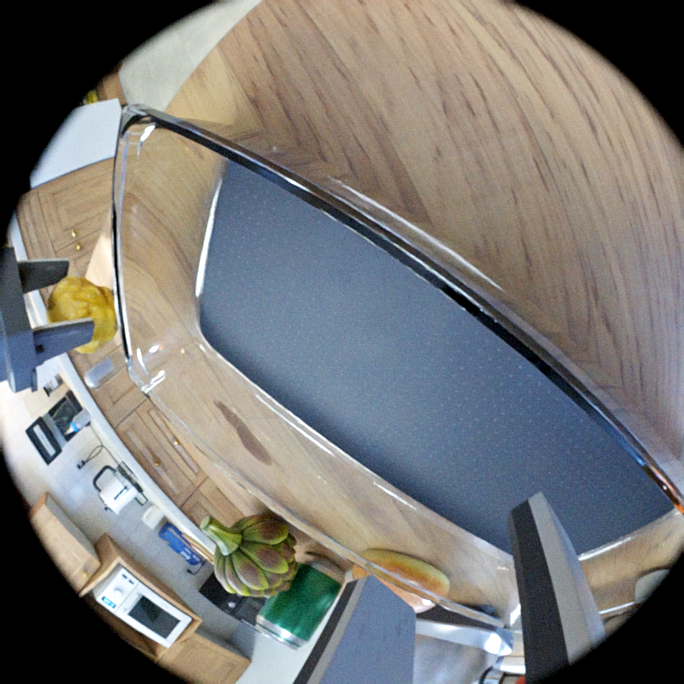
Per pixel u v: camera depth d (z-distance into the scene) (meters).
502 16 0.052
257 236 0.127
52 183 0.841
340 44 0.076
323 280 0.125
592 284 0.086
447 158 0.087
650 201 0.063
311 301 0.133
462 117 0.078
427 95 0.078
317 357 0.149
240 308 0.155
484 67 0.066
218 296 0.158
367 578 0.066
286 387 0.171
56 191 0.869
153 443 1.187
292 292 0.135
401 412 0.144
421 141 0.087
